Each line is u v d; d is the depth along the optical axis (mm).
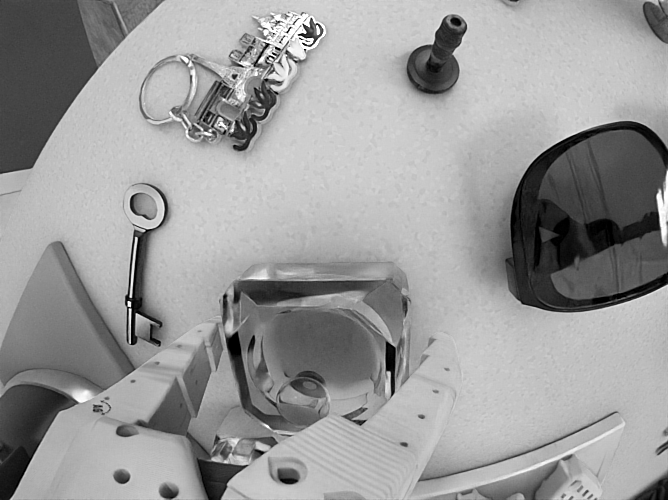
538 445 135
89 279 145
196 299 137
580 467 108
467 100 106
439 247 119
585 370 123
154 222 127
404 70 106
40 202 141
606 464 120
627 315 114
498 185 111
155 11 109
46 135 494
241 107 113
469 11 97
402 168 115
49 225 143
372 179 117
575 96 98
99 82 120
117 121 123
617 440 115
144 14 939
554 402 128
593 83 95
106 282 143
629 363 119
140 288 141
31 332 153
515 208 94
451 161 112
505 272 118
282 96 114
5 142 372
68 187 135
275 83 113
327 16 104
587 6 85
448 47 71
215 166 123
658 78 85
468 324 124
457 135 109
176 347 89
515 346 124
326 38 107
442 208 116
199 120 116
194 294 137
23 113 430
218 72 112
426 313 125
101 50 783
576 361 122
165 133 122
